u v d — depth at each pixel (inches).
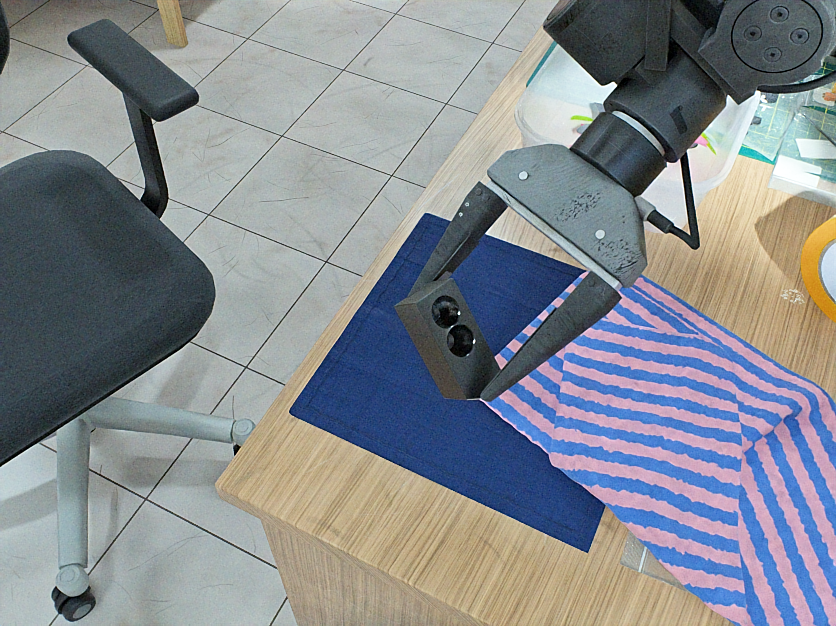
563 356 25.21
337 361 25.13
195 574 49.98
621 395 24.13
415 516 22.07
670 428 23.25
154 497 53.09
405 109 78.87
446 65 83.52
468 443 23.46
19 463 54.39
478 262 27.85
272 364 59.85
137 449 55.24
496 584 20.96
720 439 23.13
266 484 22.56
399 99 79.82
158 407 52.09
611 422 23.39
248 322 62.23
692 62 17.65
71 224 43.62
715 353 25.24
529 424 23.69
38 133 75.41
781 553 21.49
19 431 36.42
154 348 39.61
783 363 25.55
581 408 23.65
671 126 17.86
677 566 20.87
